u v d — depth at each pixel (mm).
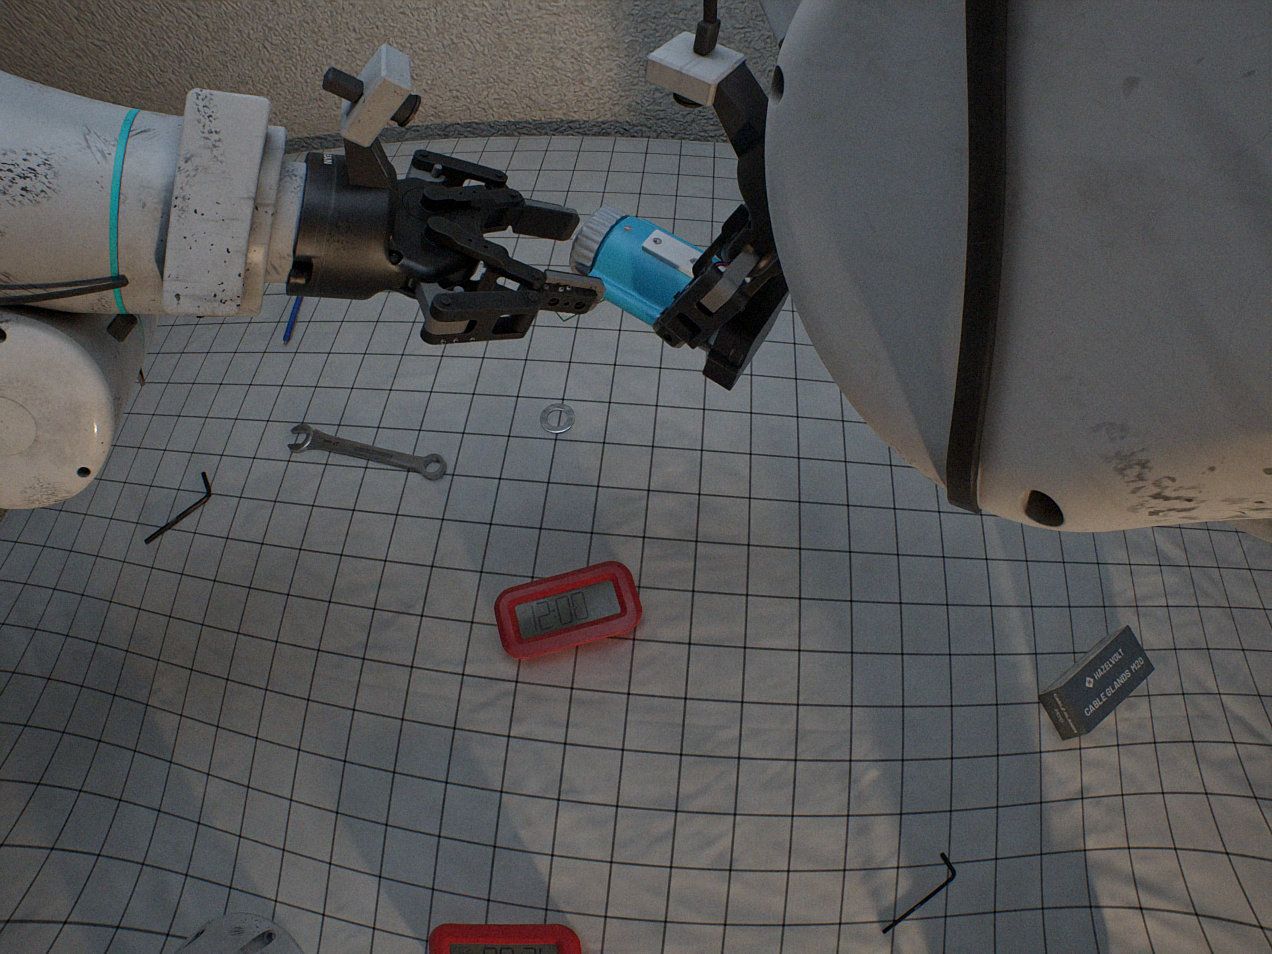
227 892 506
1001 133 64
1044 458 80
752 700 610
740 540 687
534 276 341
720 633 642
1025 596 649
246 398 781
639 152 994
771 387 776
